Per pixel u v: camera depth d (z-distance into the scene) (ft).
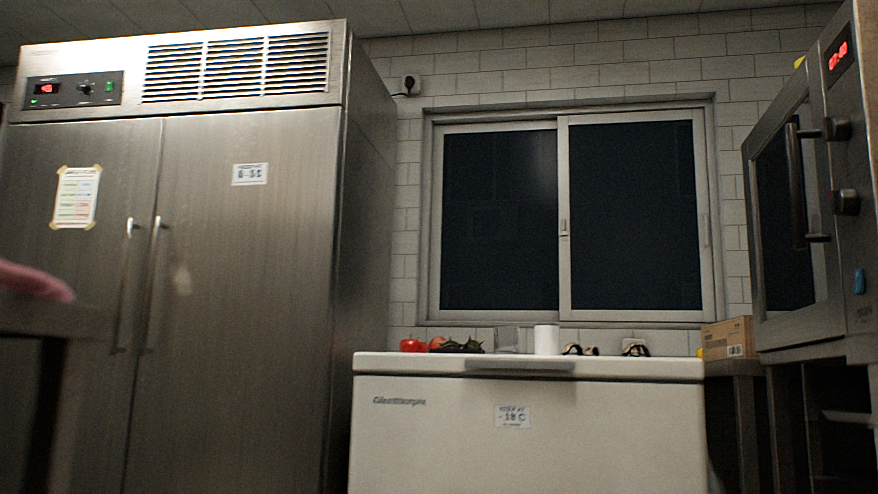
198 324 6.728
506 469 5.892
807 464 7.535
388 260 8.745
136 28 9.676
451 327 8.651
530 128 9.404
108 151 7.368
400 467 6.075
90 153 7.410
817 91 4.060
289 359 6.464
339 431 6.761
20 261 7.300
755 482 5.354
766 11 8.687
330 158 6.818
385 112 8.681
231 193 6.960
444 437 6.053
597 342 8.255
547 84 9.074
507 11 8.964
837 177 3.781
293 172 6.868
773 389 5.240
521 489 5.833
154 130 7.306
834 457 7.497
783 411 5.195
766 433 7.681
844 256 3.700
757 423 7.720
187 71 7.377
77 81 7.636
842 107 3.703
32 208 7.412
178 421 6.558
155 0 8.944
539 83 9.100
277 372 6.461
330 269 6.578
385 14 9.122
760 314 5.301
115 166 7.310
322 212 6.713
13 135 7.670
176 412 6.581
